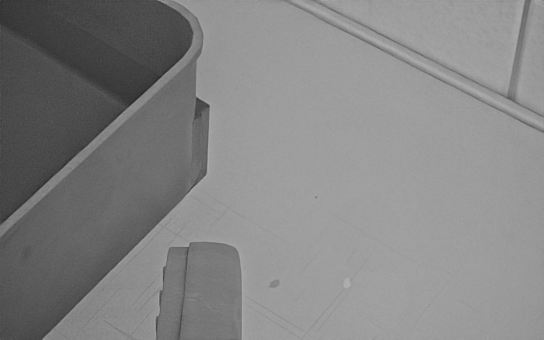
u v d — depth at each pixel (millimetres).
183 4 601
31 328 479
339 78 572
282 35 588
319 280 510
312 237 522
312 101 565
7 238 421
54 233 452
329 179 539
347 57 580
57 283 476
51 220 445
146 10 489
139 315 502
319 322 499
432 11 551
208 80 573
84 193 454
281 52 582
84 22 525
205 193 537
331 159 546
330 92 568
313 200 533
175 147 496
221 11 598
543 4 507
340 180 539
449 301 503
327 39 586
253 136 554
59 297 485
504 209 528
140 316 502
